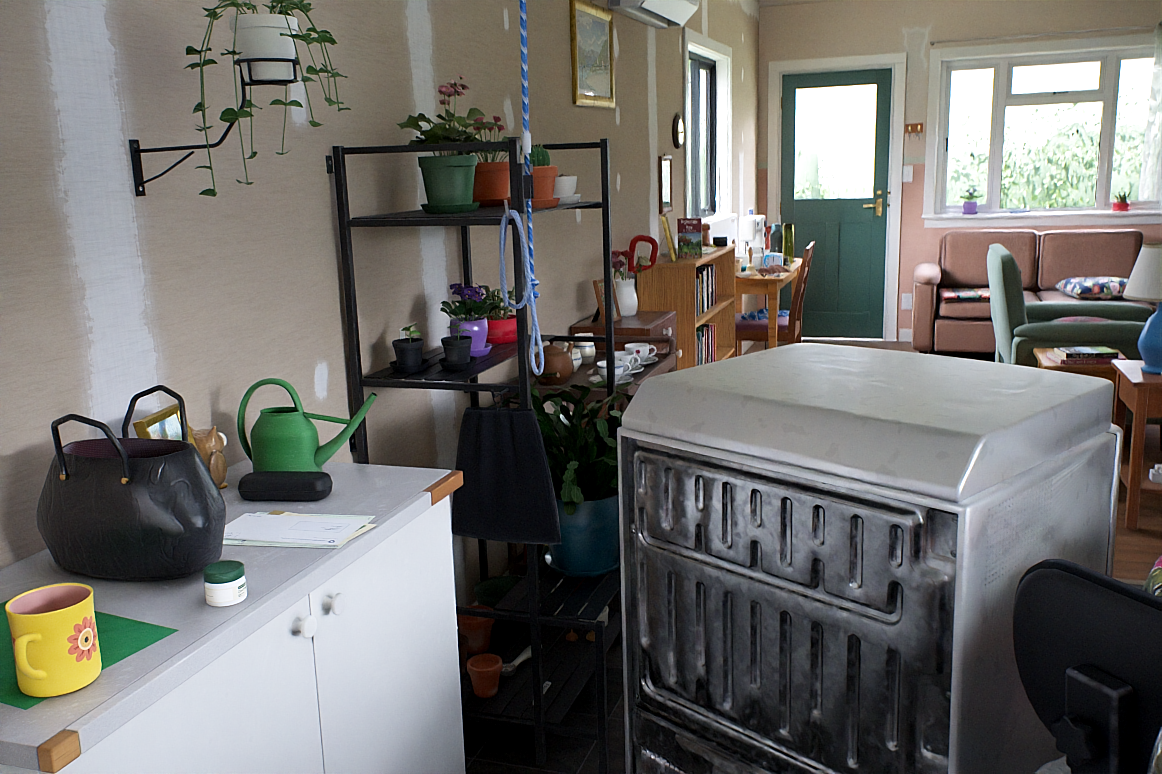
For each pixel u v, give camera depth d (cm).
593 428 272.5
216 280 202.5
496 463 231.0
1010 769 183.4
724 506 197.2
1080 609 135.6
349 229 240.0
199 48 195.8
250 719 141.9
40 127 162.4
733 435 192.2
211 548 149.7
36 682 116.7
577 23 391.5
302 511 177.4
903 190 763.6
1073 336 481.7
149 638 131.3
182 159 178.0
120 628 134.5
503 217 223.0
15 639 116.5
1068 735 132.0
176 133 190.7
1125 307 536.4
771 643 193.9
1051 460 181.5
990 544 166.6
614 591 256.7
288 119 222.8
